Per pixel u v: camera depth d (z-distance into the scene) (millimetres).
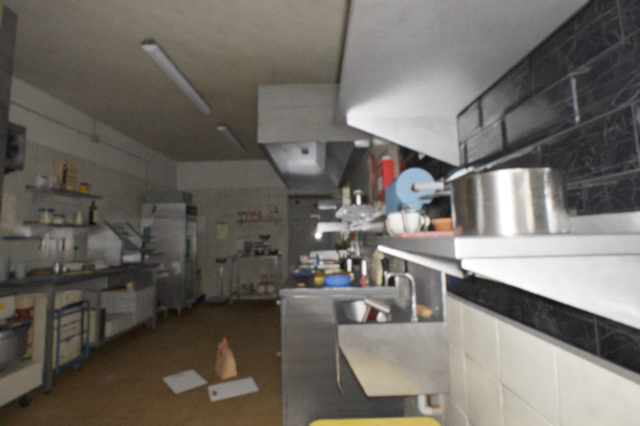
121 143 4417
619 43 460
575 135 544
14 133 2508
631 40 439
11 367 2161
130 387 2468
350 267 2582
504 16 540
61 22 2135
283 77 2985
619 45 459
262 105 2551
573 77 544
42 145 3116
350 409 1709
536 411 658
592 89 506
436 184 1130
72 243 3483
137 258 4021
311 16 2155
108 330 3138
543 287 415
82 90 3127
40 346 2491
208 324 4256
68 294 2702
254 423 1964
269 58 2658
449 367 1097
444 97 866
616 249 372
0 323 2649
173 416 2055
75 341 2760
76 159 3569
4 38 1953
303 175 5073
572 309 557
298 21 2203
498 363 796
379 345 1104
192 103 3511
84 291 3646
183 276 4756
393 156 1849
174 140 4822
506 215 461
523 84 679
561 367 585
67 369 2825
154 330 3970
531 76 654
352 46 622
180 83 2862
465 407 983
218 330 3971
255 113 3844
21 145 2524
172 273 4757
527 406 685
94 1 1956
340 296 1766
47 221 2942
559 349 590
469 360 953
